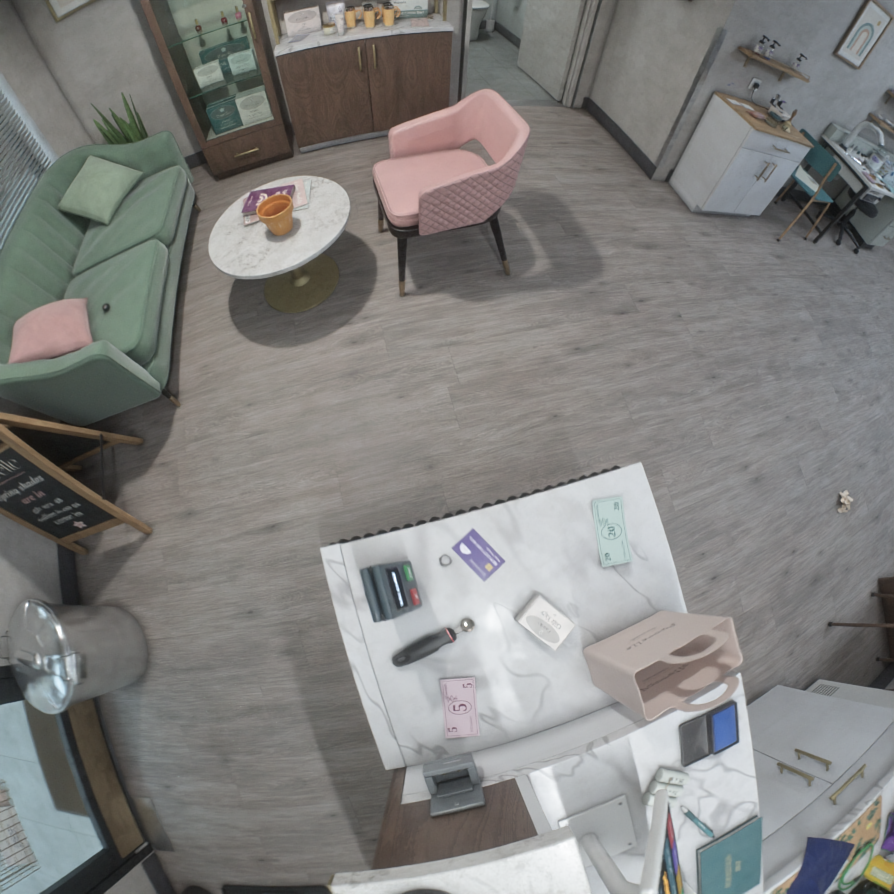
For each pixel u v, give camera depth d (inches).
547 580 28.40
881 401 73.06
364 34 56.60
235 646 50.80
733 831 16.96
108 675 37.83
